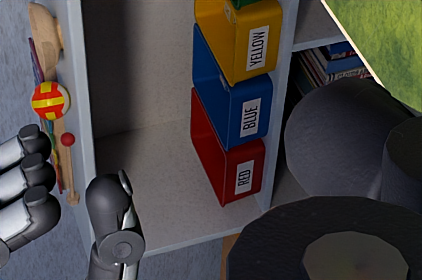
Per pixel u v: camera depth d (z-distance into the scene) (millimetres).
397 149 112
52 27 1313
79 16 1227
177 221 1758
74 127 1449
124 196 348
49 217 317
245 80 1539
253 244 62
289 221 64
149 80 1840
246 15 1404
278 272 59
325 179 122
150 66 1813
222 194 1758
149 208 1778
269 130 1623
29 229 317
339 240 61
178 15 1741
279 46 1479
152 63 1809
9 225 316
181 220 1760
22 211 317
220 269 2482
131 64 1791
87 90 1331
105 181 348
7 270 2159
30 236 319
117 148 1889
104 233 353
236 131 1588
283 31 1446
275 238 62
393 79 360
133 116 1900
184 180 1833
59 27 1336
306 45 1479
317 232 63
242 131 1595
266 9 1419
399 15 344
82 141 1408
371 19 367
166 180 1831
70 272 2252
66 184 1687
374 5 362
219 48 1564
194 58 1701
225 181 1674
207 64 1722
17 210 317
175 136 1920
